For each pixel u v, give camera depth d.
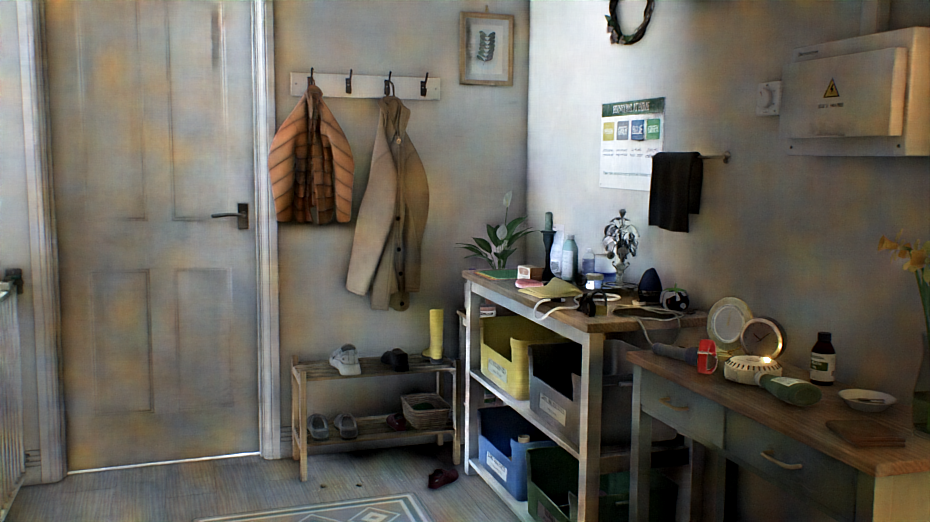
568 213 3.356
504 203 3.575
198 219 3.407
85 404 3.352
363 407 3.645
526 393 2.907
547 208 3.550
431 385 3.732
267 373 3.484
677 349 2.122
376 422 3.549
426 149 3.599
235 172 3.426
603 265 2.886
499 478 3.102
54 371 3.236
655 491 2.521
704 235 2.478
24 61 3.077
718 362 2.119
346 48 3.444
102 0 3.209
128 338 3.376
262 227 3.415
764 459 1.724
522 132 3.727
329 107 3.450
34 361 3.218
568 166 3.344
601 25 3.051
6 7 3.054
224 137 3.405
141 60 3.271
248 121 3.419
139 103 3.294
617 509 2.494
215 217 3.363
